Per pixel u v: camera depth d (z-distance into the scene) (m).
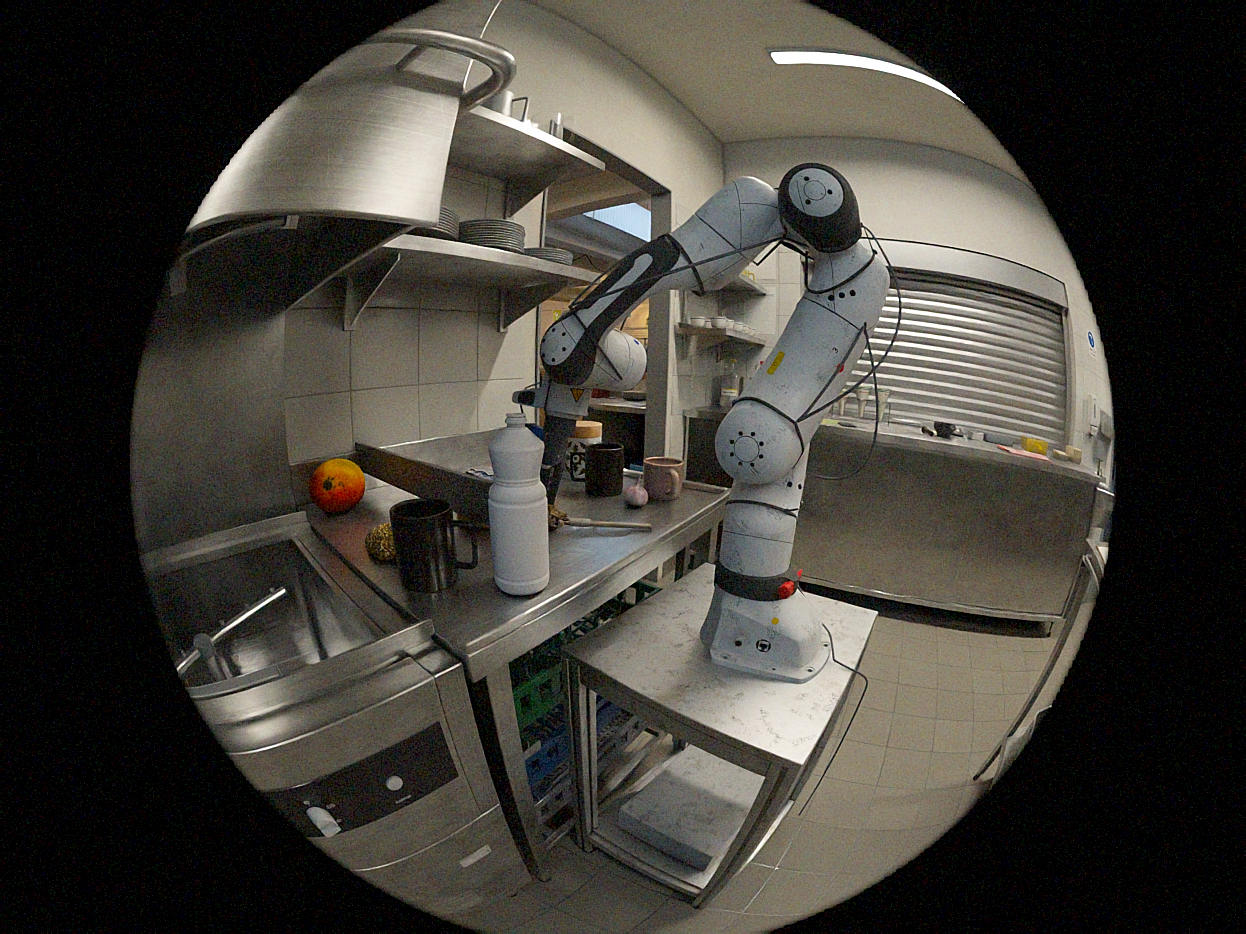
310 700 0.302
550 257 1.062
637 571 0.690
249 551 0.609
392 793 0.329
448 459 1.167
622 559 0.648
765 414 0.499
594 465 0.990
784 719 0.475
